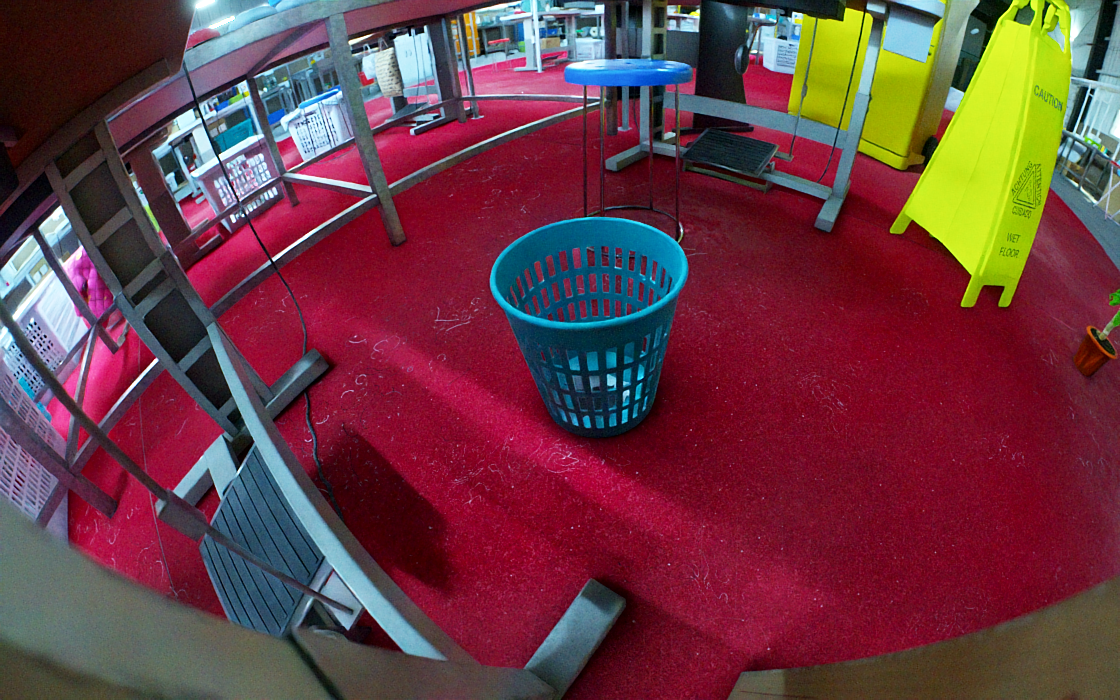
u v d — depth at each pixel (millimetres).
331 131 2171
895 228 1148
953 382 734
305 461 602
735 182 1345
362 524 537
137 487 501
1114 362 804
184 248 1156
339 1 523
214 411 515
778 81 3656
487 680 231
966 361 777
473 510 566
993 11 8940
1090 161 2760
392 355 777
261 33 421
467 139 1842
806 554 522
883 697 139
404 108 2292
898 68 1356
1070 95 4034
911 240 1151
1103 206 2763
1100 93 3232
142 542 423
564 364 494
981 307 926
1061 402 692
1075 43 3687
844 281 955
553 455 631
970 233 845
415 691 130
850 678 182
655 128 1450
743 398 706
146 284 342
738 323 835
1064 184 3069
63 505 373
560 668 390
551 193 1270
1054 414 669
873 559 508
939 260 1081
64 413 607
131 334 914
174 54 204
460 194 1312
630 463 624
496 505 573
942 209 933
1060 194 2464
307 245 821
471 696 176
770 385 726
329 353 785
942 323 864
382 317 860
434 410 685
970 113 709
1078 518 493
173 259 361
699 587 499
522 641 448
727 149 1283
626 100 1686
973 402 697
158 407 665
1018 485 562
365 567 267
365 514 548
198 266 1217
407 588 480
